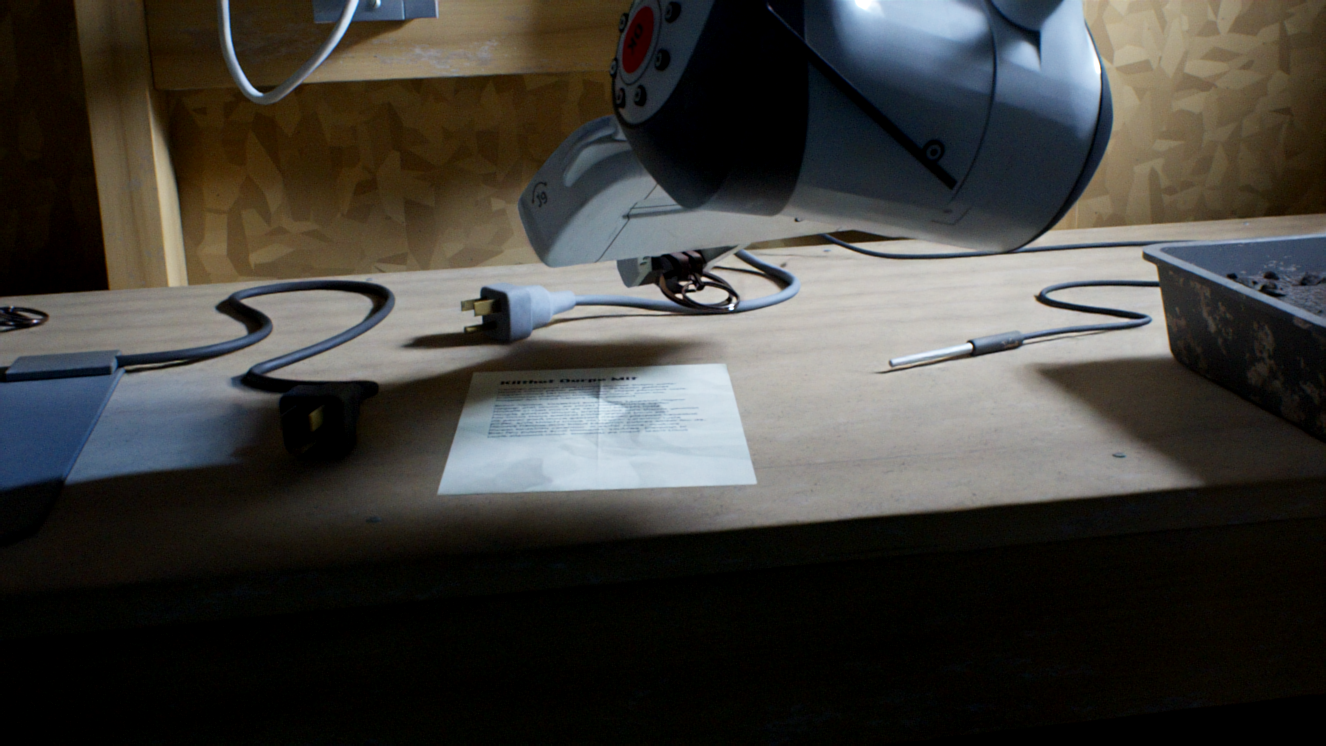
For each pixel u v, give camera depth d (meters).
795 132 0.530
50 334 0.908
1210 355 0.740
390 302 0.935
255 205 1.106
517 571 0.581
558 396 0.759
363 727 0.609
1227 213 1.231
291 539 0.592
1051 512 0.612
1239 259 0.790
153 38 1.004
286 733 0.604
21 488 0.645
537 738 0.623
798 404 0.737
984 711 0.654
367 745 0.611
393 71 1.034
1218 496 0.623
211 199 1.099
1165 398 0.729
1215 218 1.231
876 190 0.558
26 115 1.065
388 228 1.125
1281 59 1.206
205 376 0.812
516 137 1.124
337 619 0.596
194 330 0.907
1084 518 0.615
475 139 1.119
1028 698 0.655
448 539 0.588
